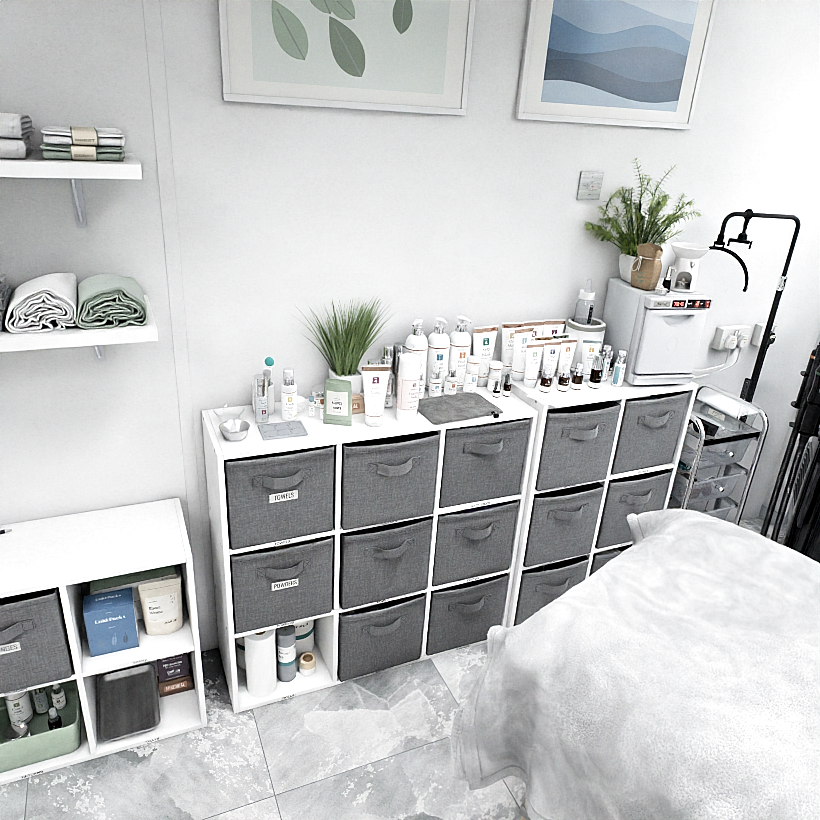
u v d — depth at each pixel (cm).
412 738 197.6
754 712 113.2
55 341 139.7
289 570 185.1
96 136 132.1
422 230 194.8
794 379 291.9
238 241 175.5
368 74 170.4
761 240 250.6
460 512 223.1
